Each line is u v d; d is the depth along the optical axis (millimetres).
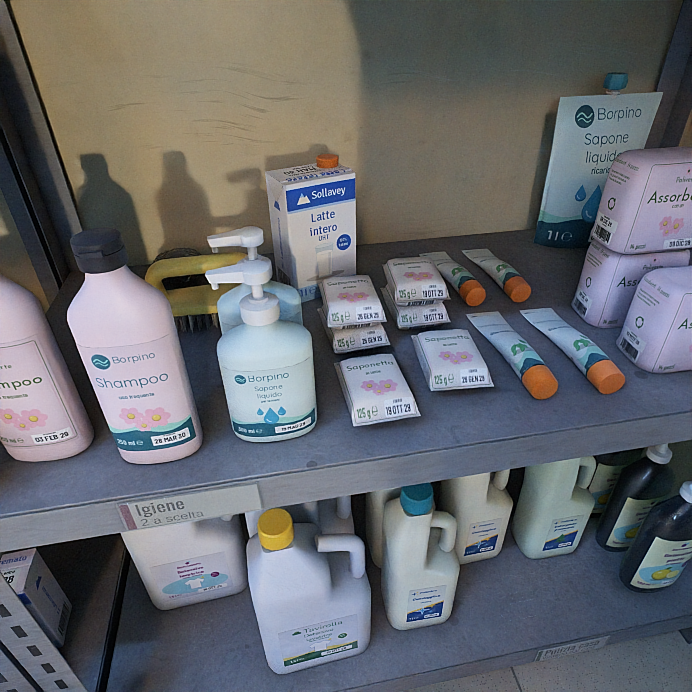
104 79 630
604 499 863
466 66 699
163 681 699
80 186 695
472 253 763
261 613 600
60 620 740
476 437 452
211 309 582
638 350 523
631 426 472
